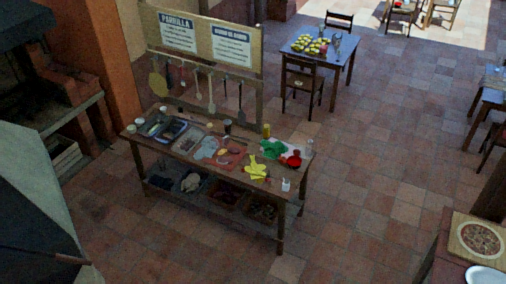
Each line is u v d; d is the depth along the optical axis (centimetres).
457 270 239.7
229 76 320.7
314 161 449.1
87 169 441.6
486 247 248.1
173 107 381.7
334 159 451.7
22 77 404.1
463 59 621.3
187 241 369.0
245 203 356.9
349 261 352.0
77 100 403.0
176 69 522.0
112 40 403.4
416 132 486.7
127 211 396.3
